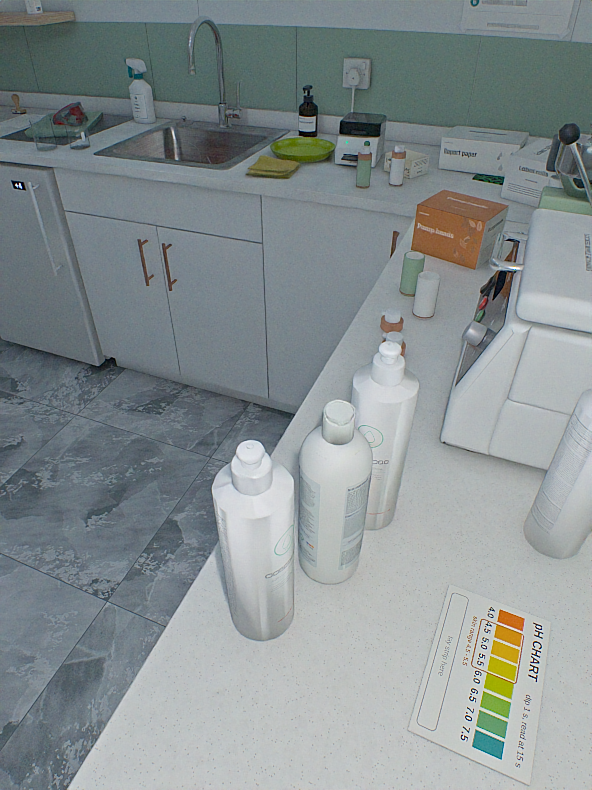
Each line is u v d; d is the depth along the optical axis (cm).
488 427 64.0
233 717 44.8
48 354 241.0
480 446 66.1
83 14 198.7
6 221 195.9
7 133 196.1
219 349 195.2
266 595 44.8
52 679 132.3
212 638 50.2
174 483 182.4
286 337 179.9
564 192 87.4
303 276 163.1
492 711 44.8
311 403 76.3
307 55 178.2
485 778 41.2
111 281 195.7
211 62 191.6
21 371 231.3
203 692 46.4
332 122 187.1
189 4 182.7
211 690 46.5
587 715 44.6
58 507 174.4
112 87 212.1
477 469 66.5
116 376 228.3
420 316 93.2
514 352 56.9
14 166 180.1
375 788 40.8
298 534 53.8
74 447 195.7
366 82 173.5
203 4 181.0
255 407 212.7
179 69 197.5
